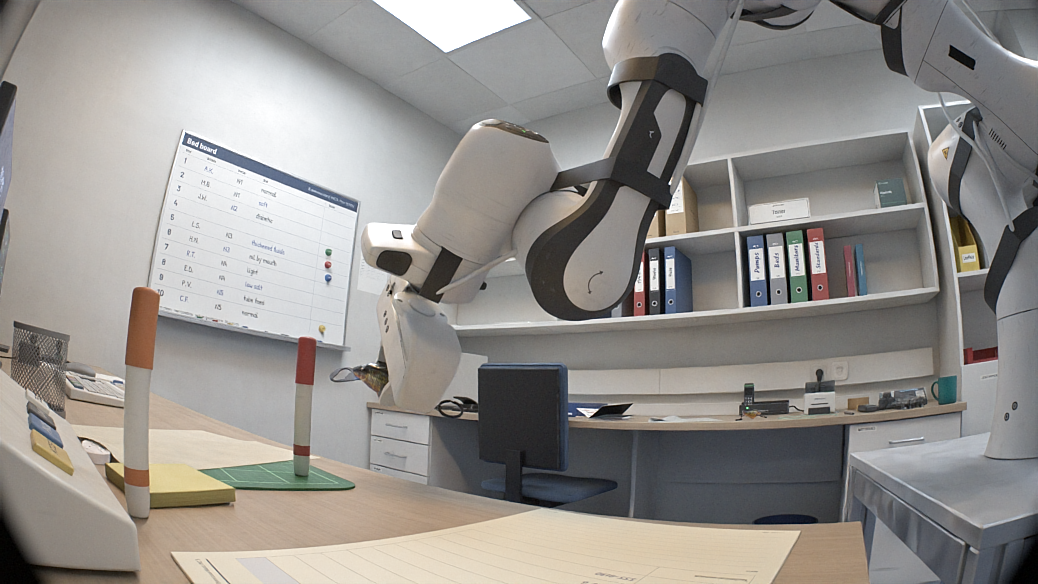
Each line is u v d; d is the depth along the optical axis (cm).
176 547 18.3
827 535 25.6
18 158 123.4
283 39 243.5
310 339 45.9
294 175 246.2
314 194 256.7
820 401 174.3
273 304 229.5
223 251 209.0
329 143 269.0
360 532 28.7
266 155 234.0
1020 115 31.0
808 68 245.8
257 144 229.6
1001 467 27.6
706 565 23.3
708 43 46.7
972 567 16.5
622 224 44.1
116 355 159.0
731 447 222.9
